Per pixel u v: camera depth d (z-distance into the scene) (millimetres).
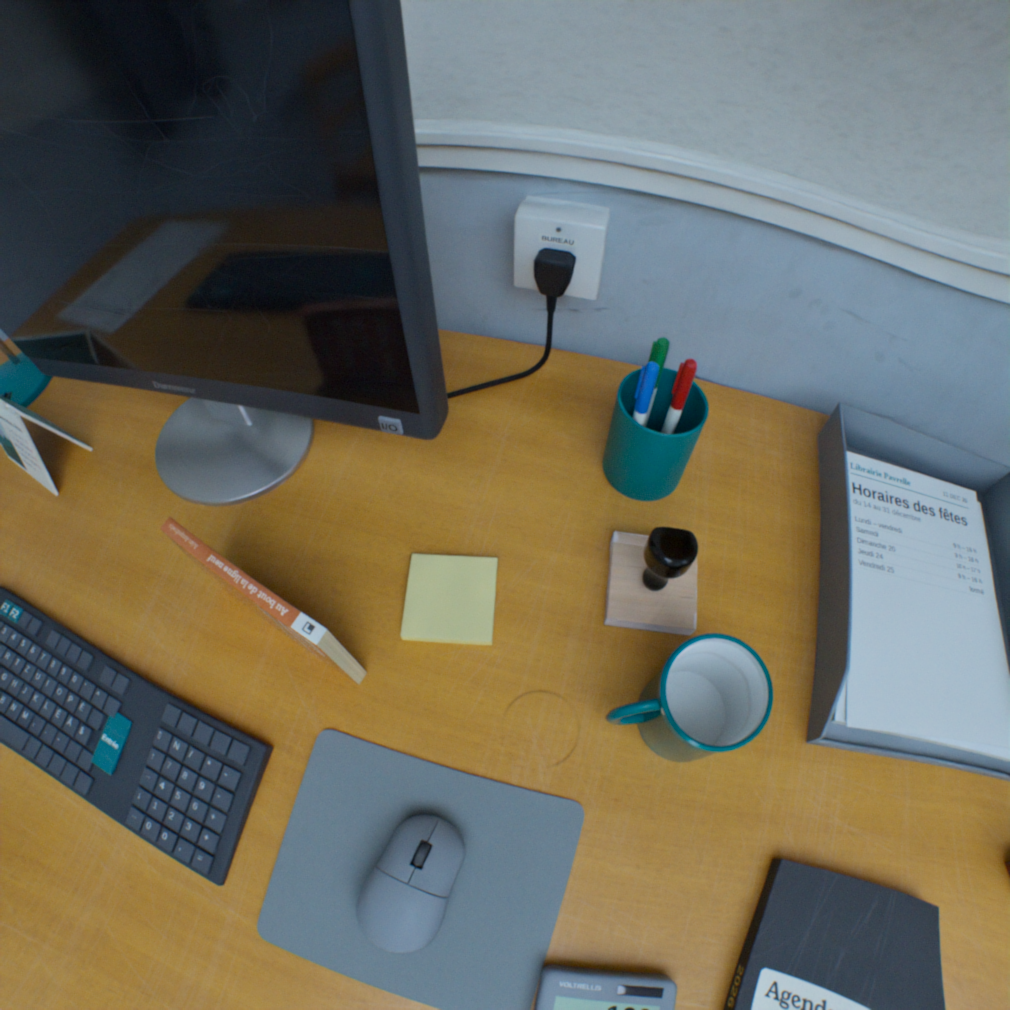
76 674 407
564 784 391
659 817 375
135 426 579
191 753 379
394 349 343
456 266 574
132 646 442
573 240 462
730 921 328
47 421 554
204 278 319
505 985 309
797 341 526
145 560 488
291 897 339
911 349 472
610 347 619
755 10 283
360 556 489
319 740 405
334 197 249
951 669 403
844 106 313
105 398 609
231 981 304
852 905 311
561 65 353
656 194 429
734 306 518
